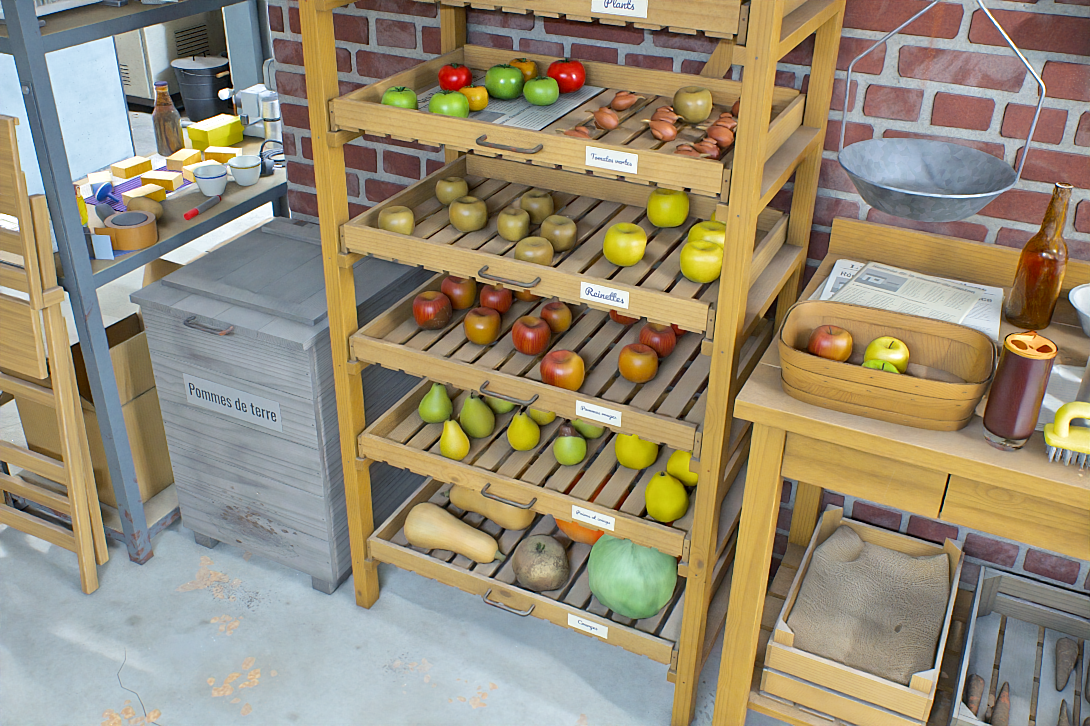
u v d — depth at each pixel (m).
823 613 2.008
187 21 5.523
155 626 2.304
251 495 2.347
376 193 2.475
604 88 2.037
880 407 1.484
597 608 2.147
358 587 2.337
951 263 1.908
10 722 2.070
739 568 1.713
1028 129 1.784
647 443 2.076
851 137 1.924
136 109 5.626
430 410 2.207
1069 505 1.420
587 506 1.933
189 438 2.356
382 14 2.257
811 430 1.504
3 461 2.607
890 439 1.454
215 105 5.398
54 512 2.553
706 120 1.855
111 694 2.136
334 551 2.329
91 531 2.391
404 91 1.807
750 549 1.686
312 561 2.354
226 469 2.346
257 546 2.423
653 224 2.009
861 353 1.638
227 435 2.290
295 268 2.326
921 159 1.718
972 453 1.425
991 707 1.886
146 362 2.425
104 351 2.214
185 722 2.077
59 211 2.035
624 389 1.939
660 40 2.005
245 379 2.180
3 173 1.948
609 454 2.155
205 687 2.156
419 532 2.243
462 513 2.417
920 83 1.833
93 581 2.383
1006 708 1.847
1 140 1.919
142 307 2.227
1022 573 2.164
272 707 2.113
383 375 2.343
